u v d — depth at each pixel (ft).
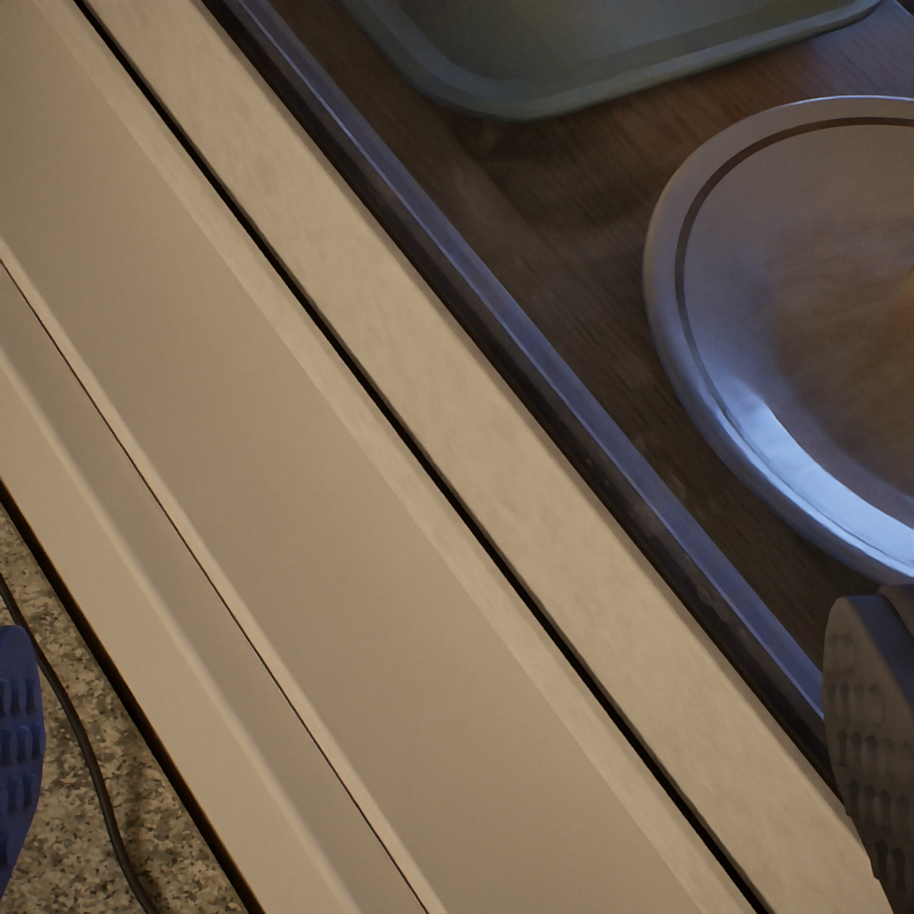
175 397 1.561
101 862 1.693
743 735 1.278
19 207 1.661
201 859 1.716
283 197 1.586
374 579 1.487
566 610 1.426
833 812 1.224
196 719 1.467
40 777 0.460
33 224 1.651
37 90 1.762
